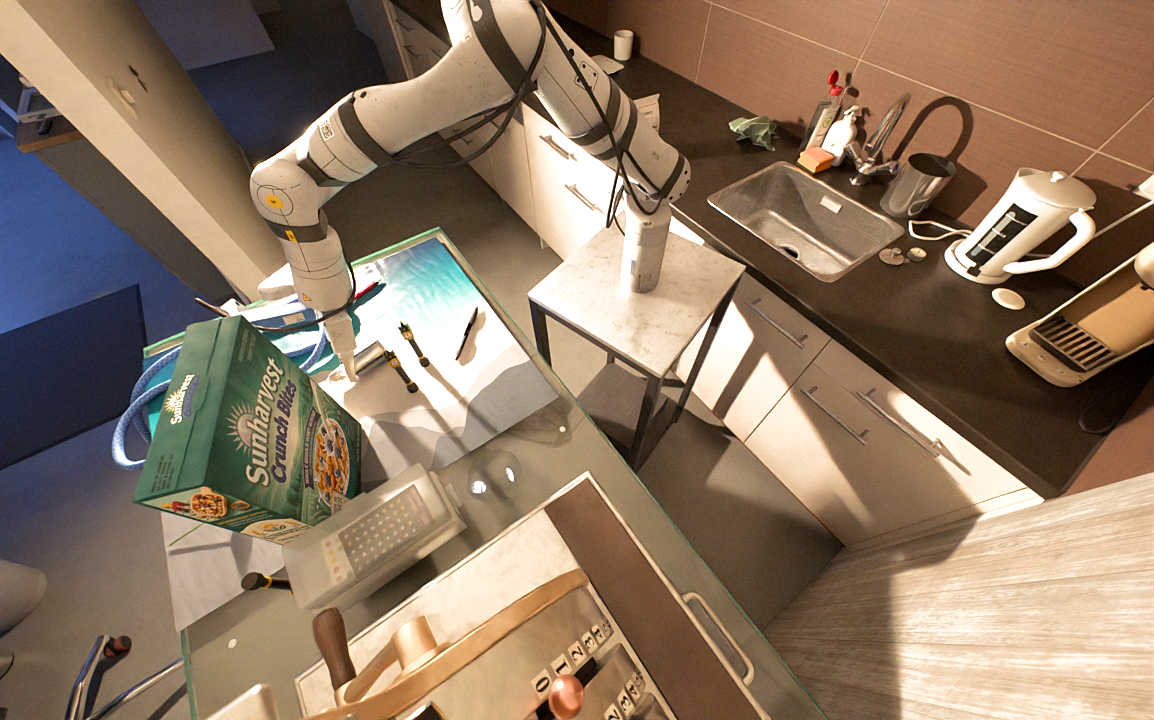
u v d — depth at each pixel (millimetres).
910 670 648
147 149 1176
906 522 1119
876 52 1154
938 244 1137
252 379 452
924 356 930
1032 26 908
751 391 1400
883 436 1043
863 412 1058
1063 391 877
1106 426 832
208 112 2535
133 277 2295
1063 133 946
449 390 747
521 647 285
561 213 1928
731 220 1201
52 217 2597
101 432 1772
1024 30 920
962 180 1136
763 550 1493
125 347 2018
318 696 408
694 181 1310
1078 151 941
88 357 1986
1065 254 905
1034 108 964
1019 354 912
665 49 1721
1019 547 715
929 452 910
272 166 470
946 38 1027
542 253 2379
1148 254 728
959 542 889
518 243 2428
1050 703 438
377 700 223
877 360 931
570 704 245
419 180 2791
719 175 1327
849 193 1269
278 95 3495
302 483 497
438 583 462
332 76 3690
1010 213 941
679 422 1778
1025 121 986
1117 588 499
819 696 775
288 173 475
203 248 1420
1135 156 880
